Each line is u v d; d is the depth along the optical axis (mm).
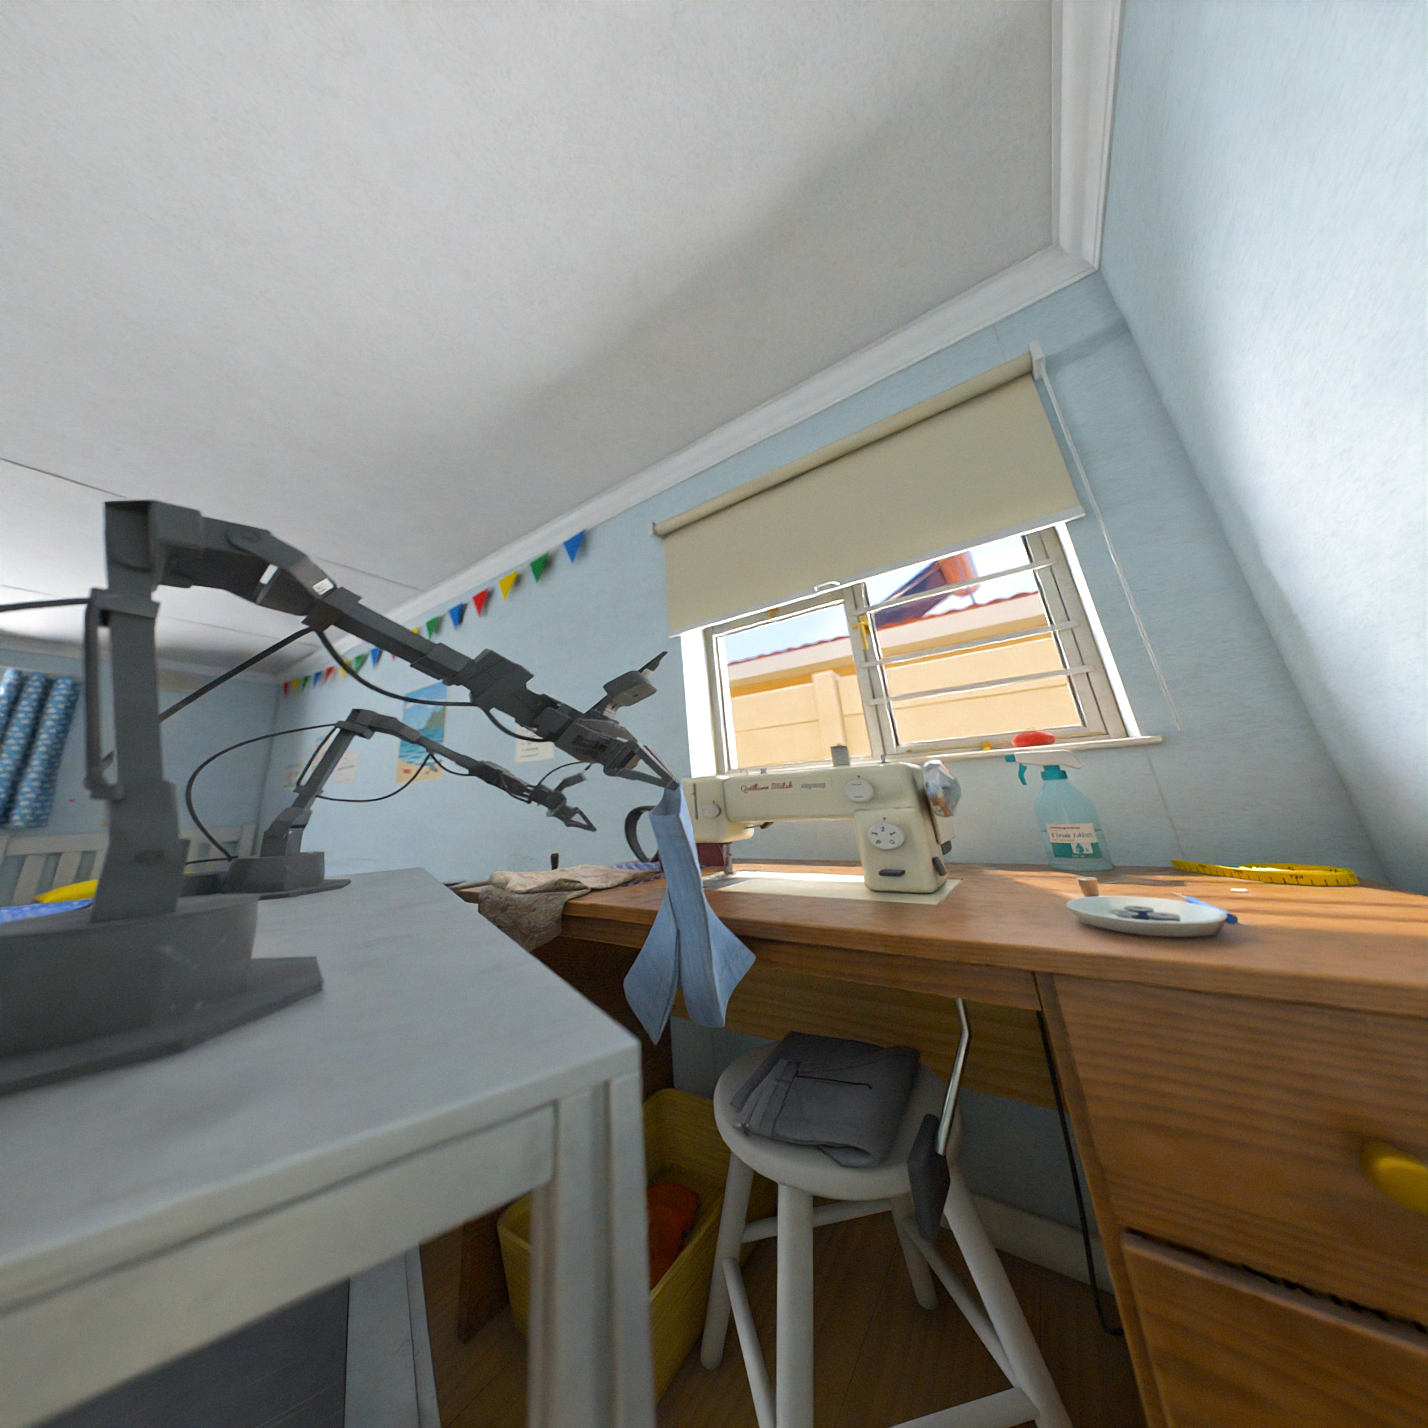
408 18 650
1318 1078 296
